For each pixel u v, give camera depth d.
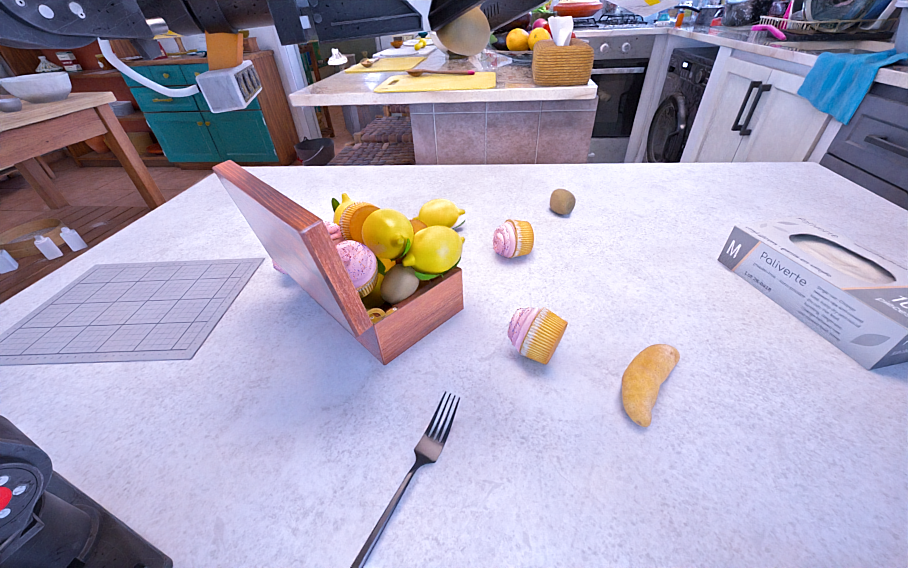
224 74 0.258
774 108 1.256
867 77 0.918
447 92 0.932
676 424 0.348
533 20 1.481
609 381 0.390
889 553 0.263
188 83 2.791
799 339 0.423
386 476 0.323
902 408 0.350
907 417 0.343
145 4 0.240
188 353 0.448
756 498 0.295
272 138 3.013
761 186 0.744
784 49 1.213
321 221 0.285
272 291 0.543
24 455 0.230
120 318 0.507
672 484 0.307
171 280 0.574
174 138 3.099
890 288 0.395
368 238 0.392
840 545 0.268
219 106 0.268
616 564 0.266
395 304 0.445
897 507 0.286
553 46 0.893
